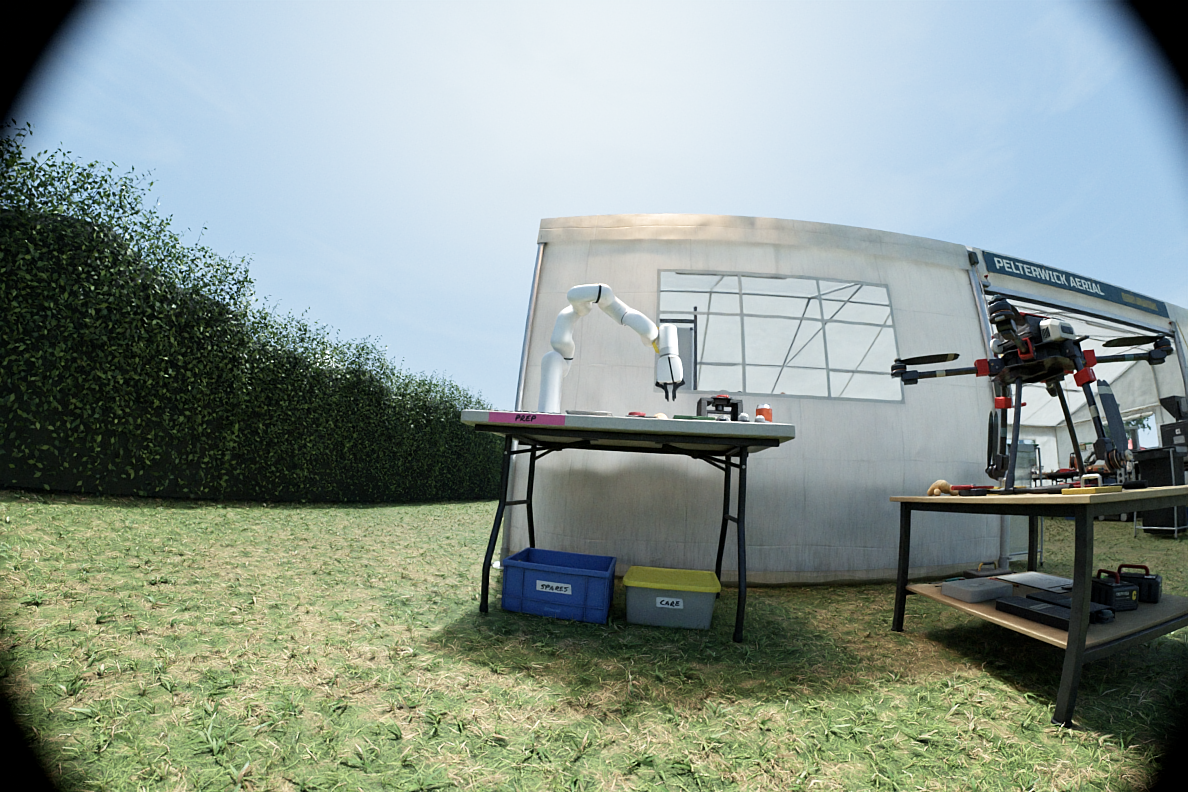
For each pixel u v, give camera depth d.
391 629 0.938
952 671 0.679
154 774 0.206
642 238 2.207
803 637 1.081
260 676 0.526
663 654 0.977
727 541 1.823
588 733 0.583
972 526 1.591
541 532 1.971
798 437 1.872
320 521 2.284
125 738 0.220
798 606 1.423
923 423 1.763
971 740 0.410
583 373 2.117
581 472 2.005
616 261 2.235
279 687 0.518
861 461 1.790
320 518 2.333
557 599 1.259
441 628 1.022
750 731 0.598
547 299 2.250
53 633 0.292
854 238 2.005
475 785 0.421
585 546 1.922
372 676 0.666
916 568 1.615
